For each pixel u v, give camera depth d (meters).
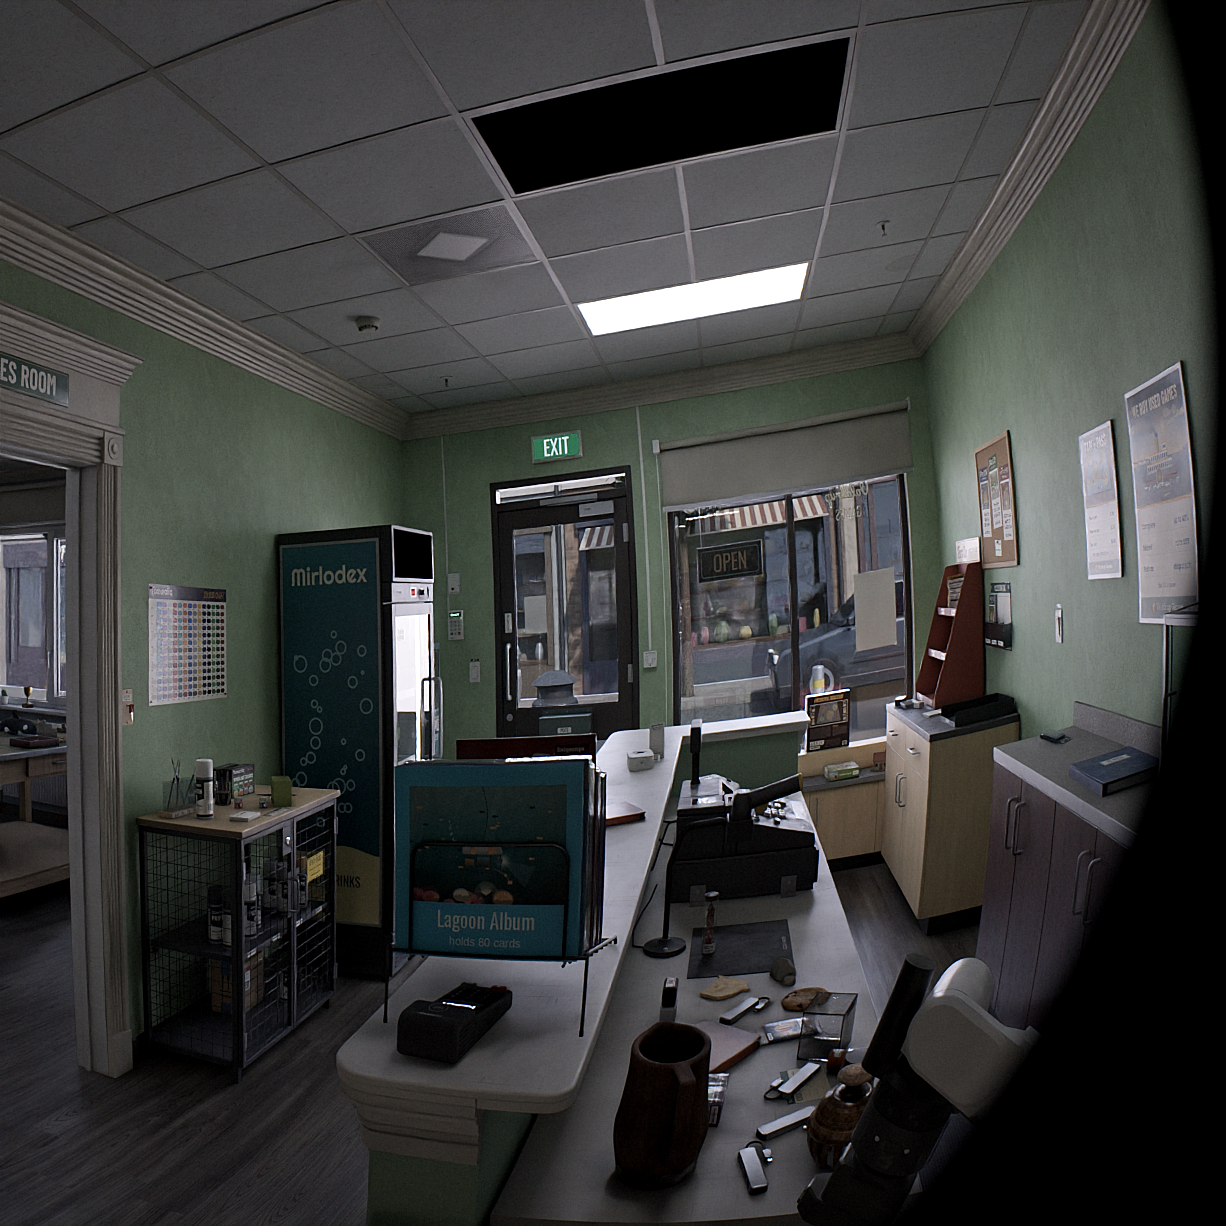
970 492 3.427
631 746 2.802
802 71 2.054
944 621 3.610
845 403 4.576
